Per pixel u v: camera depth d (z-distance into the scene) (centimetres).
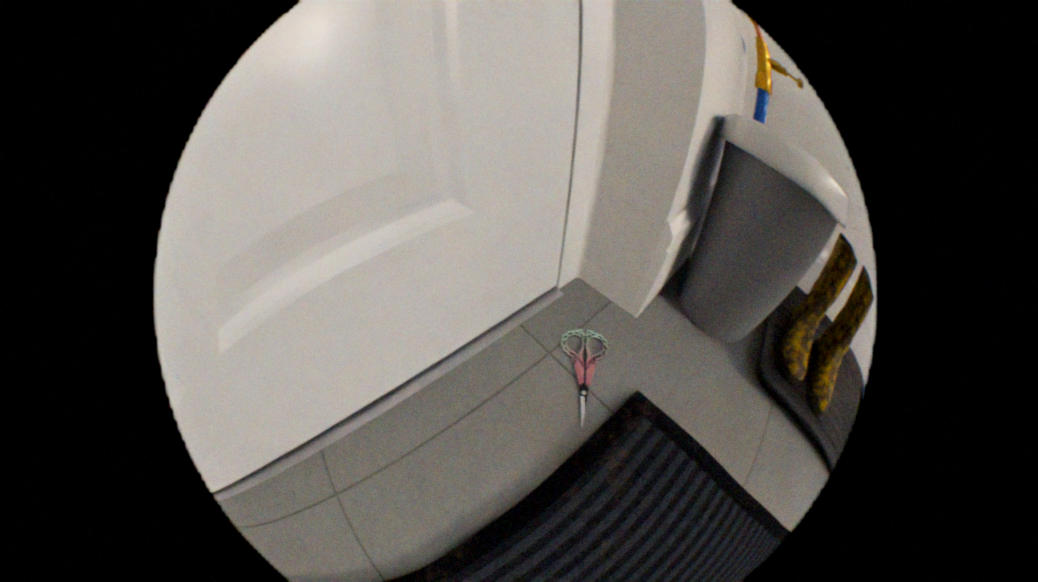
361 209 13.3
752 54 15.3
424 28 8.3
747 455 16.6
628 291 31.2
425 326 22.6
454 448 21.2
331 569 9.0
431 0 6.9
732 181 18.7
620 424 21.5
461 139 14.6
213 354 8.1
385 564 11.7
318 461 18.1
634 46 13.7
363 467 18.8
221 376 9.0
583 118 19.7
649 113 17.3
